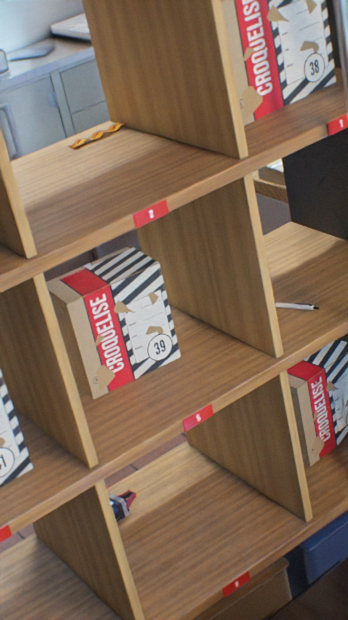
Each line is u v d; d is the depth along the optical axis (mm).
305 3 1866
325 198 2252
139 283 1866
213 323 2034
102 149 1893
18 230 1509
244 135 1700
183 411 1804
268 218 2554
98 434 1795
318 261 2193
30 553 2163
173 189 1654
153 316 1905
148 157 1807
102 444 1766
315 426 2206
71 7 4347
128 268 1875
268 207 2533
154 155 1810
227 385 1848
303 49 1893
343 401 2251
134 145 1877
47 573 2099
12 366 1823
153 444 1761
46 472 1728
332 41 2018
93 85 4099
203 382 1872
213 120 1725
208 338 2005
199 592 1966
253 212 1759
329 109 1835
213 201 1837
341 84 1943
